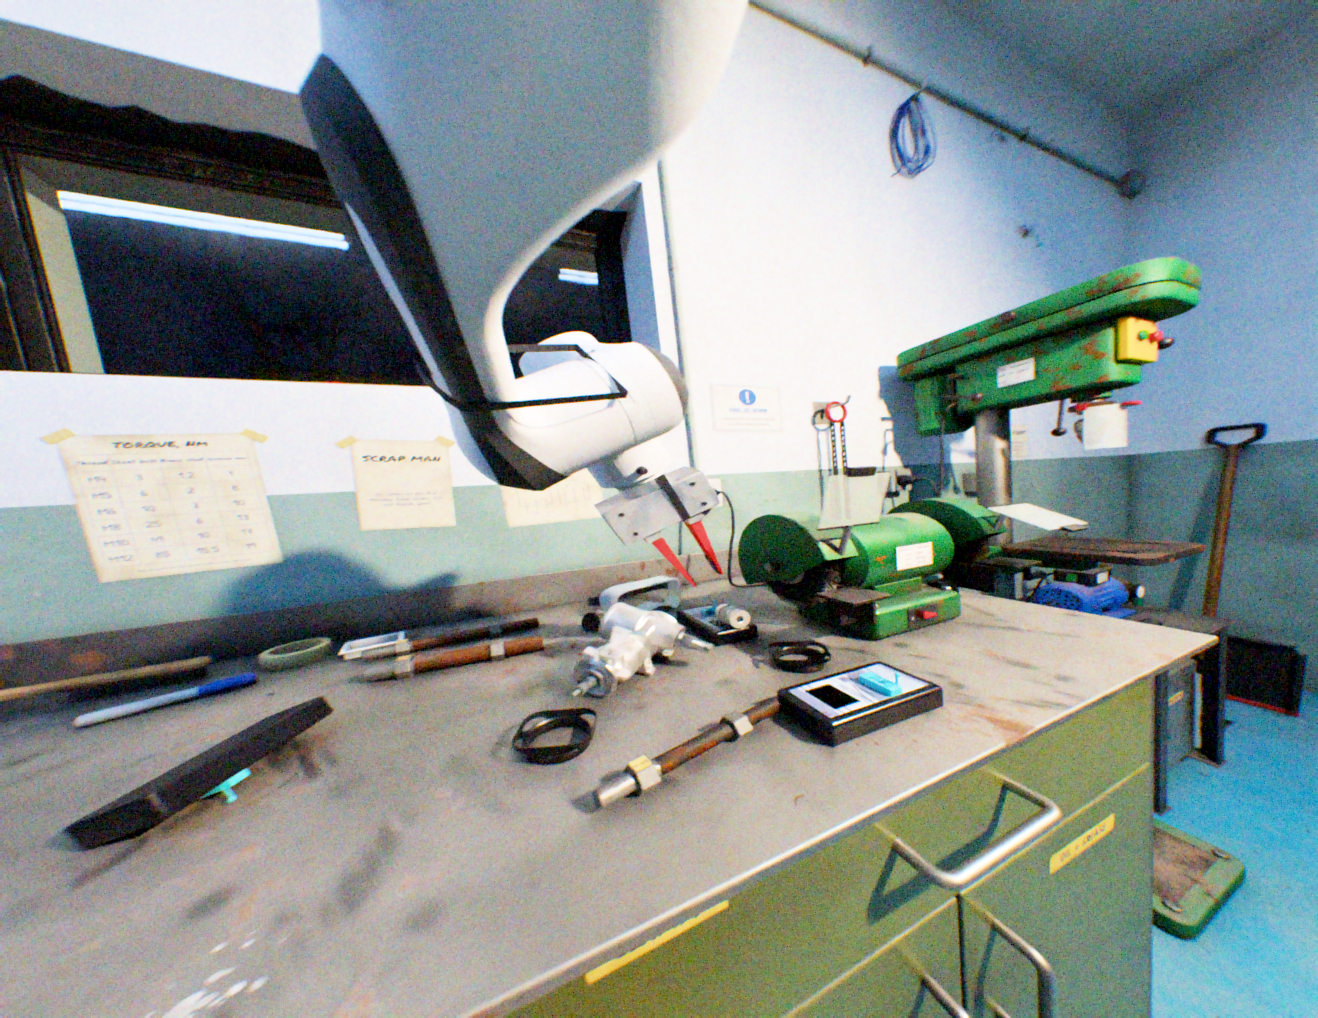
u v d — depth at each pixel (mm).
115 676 502
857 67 1082
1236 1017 626
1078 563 870
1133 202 1676
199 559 622
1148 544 829
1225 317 1515
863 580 517
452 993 171
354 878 228
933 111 1203
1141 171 1646
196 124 679
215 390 621
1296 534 1447
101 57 575
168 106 648
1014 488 1461
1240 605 1580
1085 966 433
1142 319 752
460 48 94
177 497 609
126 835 272
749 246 979
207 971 185
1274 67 1357
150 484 598
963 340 942
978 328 911
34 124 647
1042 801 328
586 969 181
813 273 1059
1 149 640
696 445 928
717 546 985
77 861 253
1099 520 1715
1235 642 1458
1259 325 1453
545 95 103
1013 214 1379
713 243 941
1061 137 1468
